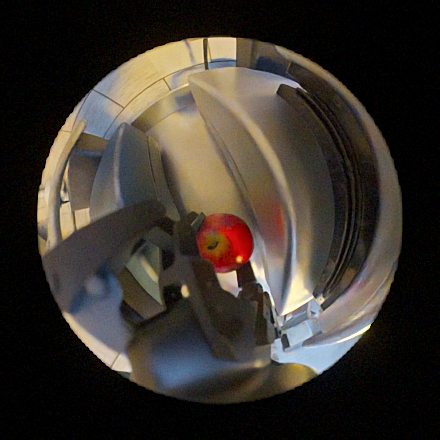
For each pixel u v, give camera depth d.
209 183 0.128
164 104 0.051
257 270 0.157
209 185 0.128
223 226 0.079
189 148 0.115
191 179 0.128
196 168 0.123
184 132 0.106
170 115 0.090
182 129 0.104
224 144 0.074
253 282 0.074
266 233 0.068
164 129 0.102
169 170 0.126
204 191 0.131
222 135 0.060
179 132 0.106
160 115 0.076
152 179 0.082
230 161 0.088
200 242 0.084
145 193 0.068
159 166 0.100
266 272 0.112
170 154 0.118
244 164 0.054
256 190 0.056
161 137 0.108
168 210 0.102
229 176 0.123
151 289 0.054
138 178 0.059
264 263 0.112
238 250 0.074
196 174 0.125
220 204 0.133
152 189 0.080
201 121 0.098
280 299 0.055
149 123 0.080
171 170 0.125
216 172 0.123
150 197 0.075
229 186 0.127
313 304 0.686
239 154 0.052
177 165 0.123
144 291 0.056
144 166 0.068
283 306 0.051
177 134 0.107
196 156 0.118
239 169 0.071
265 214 0.057
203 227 0.084
